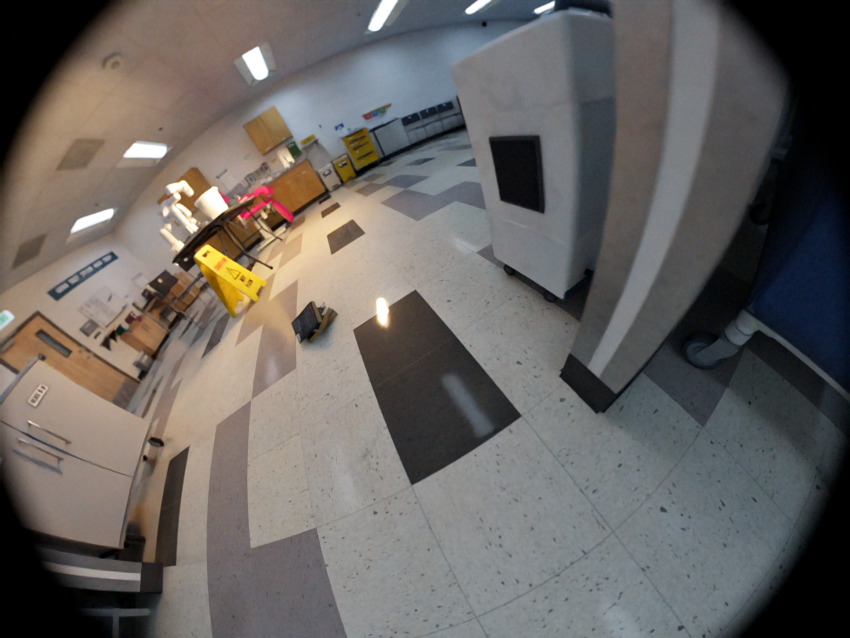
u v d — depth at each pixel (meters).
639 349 0.232
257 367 0.983
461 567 0.300
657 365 0.377
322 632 0.246
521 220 0.485
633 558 0.196
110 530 0.337
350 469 0.512
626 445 0.323
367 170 4.499
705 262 0.113
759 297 0.154
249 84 2.268
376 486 0.464
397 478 0.463
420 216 1.364
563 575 0.231
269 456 0.618
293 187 3.805
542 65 0.194
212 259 1.362
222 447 0.720
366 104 3.719
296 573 0.353
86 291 1.809
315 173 4.251
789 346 0.118
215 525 0.485
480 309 0.698
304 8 1.246
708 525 0.157
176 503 0.590
